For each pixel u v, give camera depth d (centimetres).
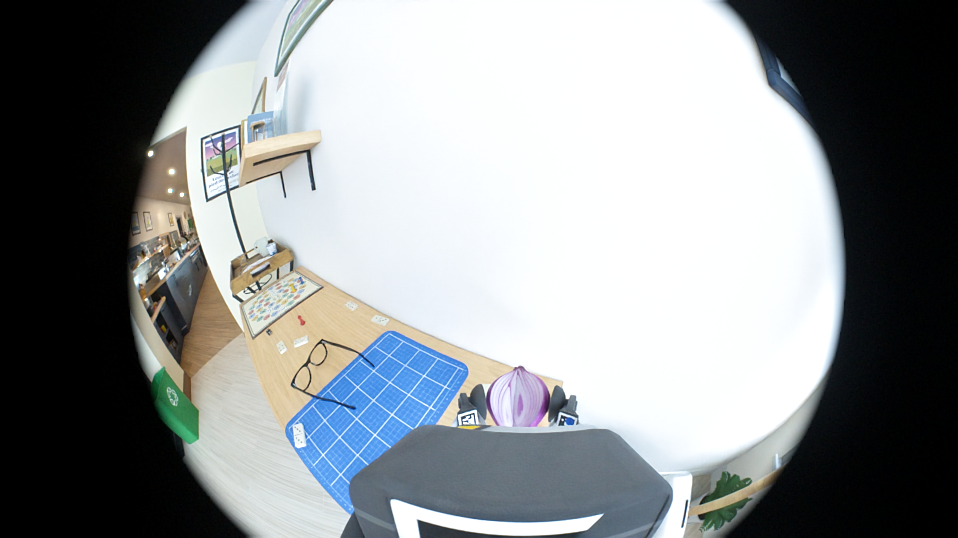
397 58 19.8
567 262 25.0
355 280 53.0
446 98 21.2
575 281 25.6
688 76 8.3
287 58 25.7
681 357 22.2
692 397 23.3
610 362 28.7
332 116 30.0
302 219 57.0
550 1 9.6
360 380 33.7
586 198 20.6
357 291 55.6
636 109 13.6
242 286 49.9
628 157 16.5
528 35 13.5
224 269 80.8
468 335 40.3
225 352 85.2
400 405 30.3
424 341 44.7
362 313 52.3
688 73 8.1
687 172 13.8
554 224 23.6
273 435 53.1
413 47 18.2
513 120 19.8
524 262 27.7
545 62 14.9
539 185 22.3
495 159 22.9
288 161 41.8
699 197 14.1
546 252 25.7
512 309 32.3
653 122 13.4
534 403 18.1
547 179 21.6
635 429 33.7
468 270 32.5
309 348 38.8
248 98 53.1
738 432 17.4
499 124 20.6
